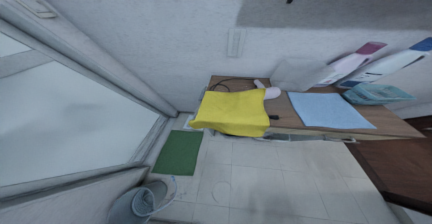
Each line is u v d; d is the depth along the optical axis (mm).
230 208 735
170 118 1269
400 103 689
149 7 308
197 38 386
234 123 356
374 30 314
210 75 584
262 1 274
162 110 1039
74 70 445
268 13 297
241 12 300
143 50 460
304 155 985
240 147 1036
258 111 386
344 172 890
